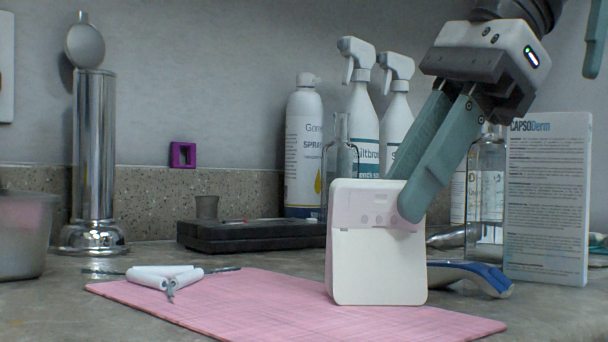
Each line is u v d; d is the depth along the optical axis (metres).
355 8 1.215
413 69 1.198
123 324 0.448
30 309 0.484
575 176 0.664
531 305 0.560
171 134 0.963
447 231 0.963
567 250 0.669
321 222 0.935
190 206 0.966
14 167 0.796
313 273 0.695
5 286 0.569
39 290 0.557
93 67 0.836
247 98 1.054
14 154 0.815
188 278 0.576
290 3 1.108
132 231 0.905
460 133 0.517
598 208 1.246
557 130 0.672
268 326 0.444
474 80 0.515
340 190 0.523
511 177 0.698
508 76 0.497
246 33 1.048
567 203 0.668
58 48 0.847
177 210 0.952
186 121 0.979
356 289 0.521
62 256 0.761
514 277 0.697
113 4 0.895
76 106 0.786
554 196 0.675
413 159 0.553
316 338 0.416
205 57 0.998
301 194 1.028
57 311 0.481
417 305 0.526
